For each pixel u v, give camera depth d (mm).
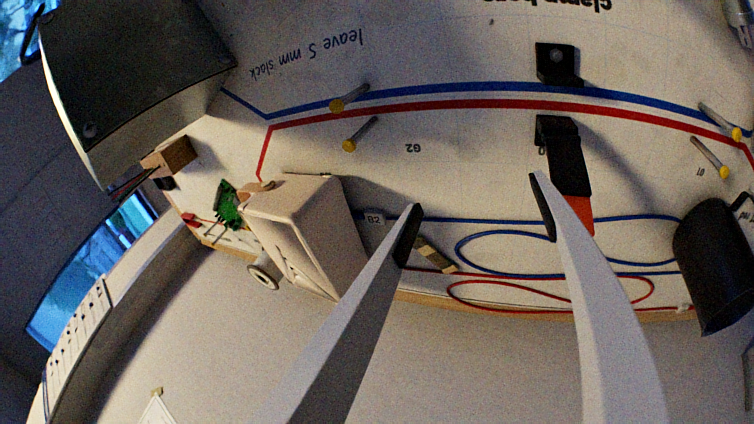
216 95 217
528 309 261
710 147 61
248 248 457
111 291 445
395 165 201
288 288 461
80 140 78
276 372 326
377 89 162
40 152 640
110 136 100
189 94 160
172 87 133
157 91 123
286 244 216
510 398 226
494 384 248
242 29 156
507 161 160
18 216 483
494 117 143
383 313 65
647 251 140
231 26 156
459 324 330
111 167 132
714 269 56
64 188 886
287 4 133
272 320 408
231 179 313
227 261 571
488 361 275
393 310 377
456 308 316
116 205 1351
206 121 251
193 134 280
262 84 190
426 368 292
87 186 1083
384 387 284
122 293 423
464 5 104
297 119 204
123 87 101
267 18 145
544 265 207
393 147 190
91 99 81
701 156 70
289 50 160
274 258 262
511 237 202
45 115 614
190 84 146
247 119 225
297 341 367
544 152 143
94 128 84
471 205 198
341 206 226
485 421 214
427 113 161
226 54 167
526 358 259
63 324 773
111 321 370
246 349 367
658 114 82
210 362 350
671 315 159
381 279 68
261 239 242
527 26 97
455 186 192
